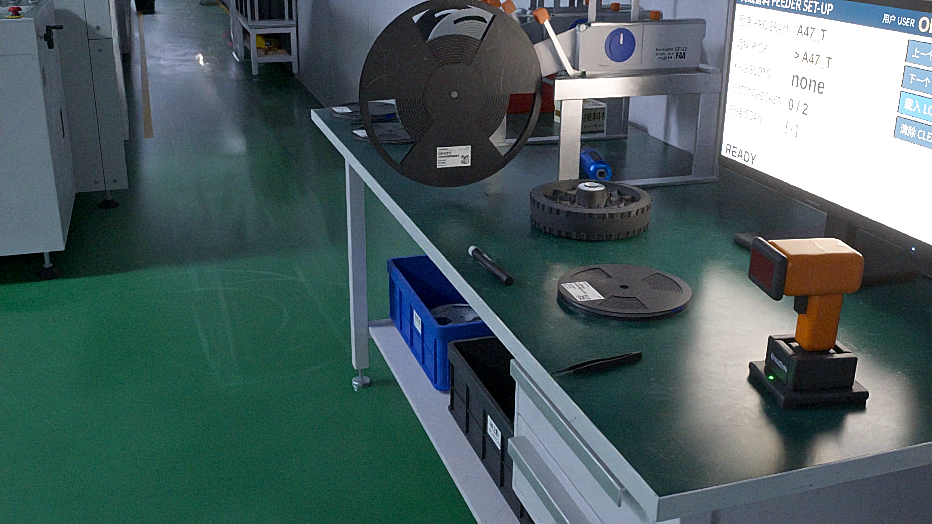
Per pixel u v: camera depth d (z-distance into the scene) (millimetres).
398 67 1608
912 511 1128
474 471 1913
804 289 960
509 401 2159
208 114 6043
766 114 1467
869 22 1234
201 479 2192
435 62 1625
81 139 3985
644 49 1736
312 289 3294
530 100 2414
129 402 2527
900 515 1123
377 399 2563
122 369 2707
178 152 5103
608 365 1079
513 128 2250
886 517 1116
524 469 1311
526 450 1335
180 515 2059
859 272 963
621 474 905
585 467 1175
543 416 1295
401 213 1630
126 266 3482
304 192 4408
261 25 7052
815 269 953
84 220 3987
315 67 6600
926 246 1181
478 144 1700
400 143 2089
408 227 1593
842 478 905
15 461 2246
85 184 4051
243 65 7925
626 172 1885
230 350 2834
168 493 2136
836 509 1083
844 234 1396
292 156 5040
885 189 1239
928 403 1006
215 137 5441
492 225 1561
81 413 2468
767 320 1210
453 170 1702
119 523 2028
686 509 853
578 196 1554
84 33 3851
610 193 1600
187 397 2559
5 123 3118
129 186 4477
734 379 1056
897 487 1104
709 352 1121
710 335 1166
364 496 2139
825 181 1352
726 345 1139
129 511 2069
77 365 2726
